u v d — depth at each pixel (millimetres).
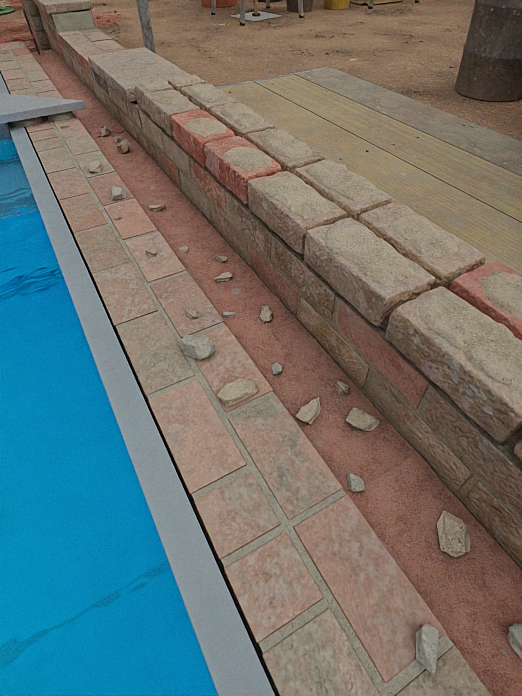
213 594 533
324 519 596
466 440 573
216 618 515
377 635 502
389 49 2665
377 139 1670
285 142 994
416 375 618
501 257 1109
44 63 2486
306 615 519
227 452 672
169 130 1212
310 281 801
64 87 2146
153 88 1327
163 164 1410
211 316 894
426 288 649
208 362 805
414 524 619
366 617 515
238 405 735
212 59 2580
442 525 612
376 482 666
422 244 695
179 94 1269
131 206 1227
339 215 776
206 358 813
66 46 2238
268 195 832
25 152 1507
